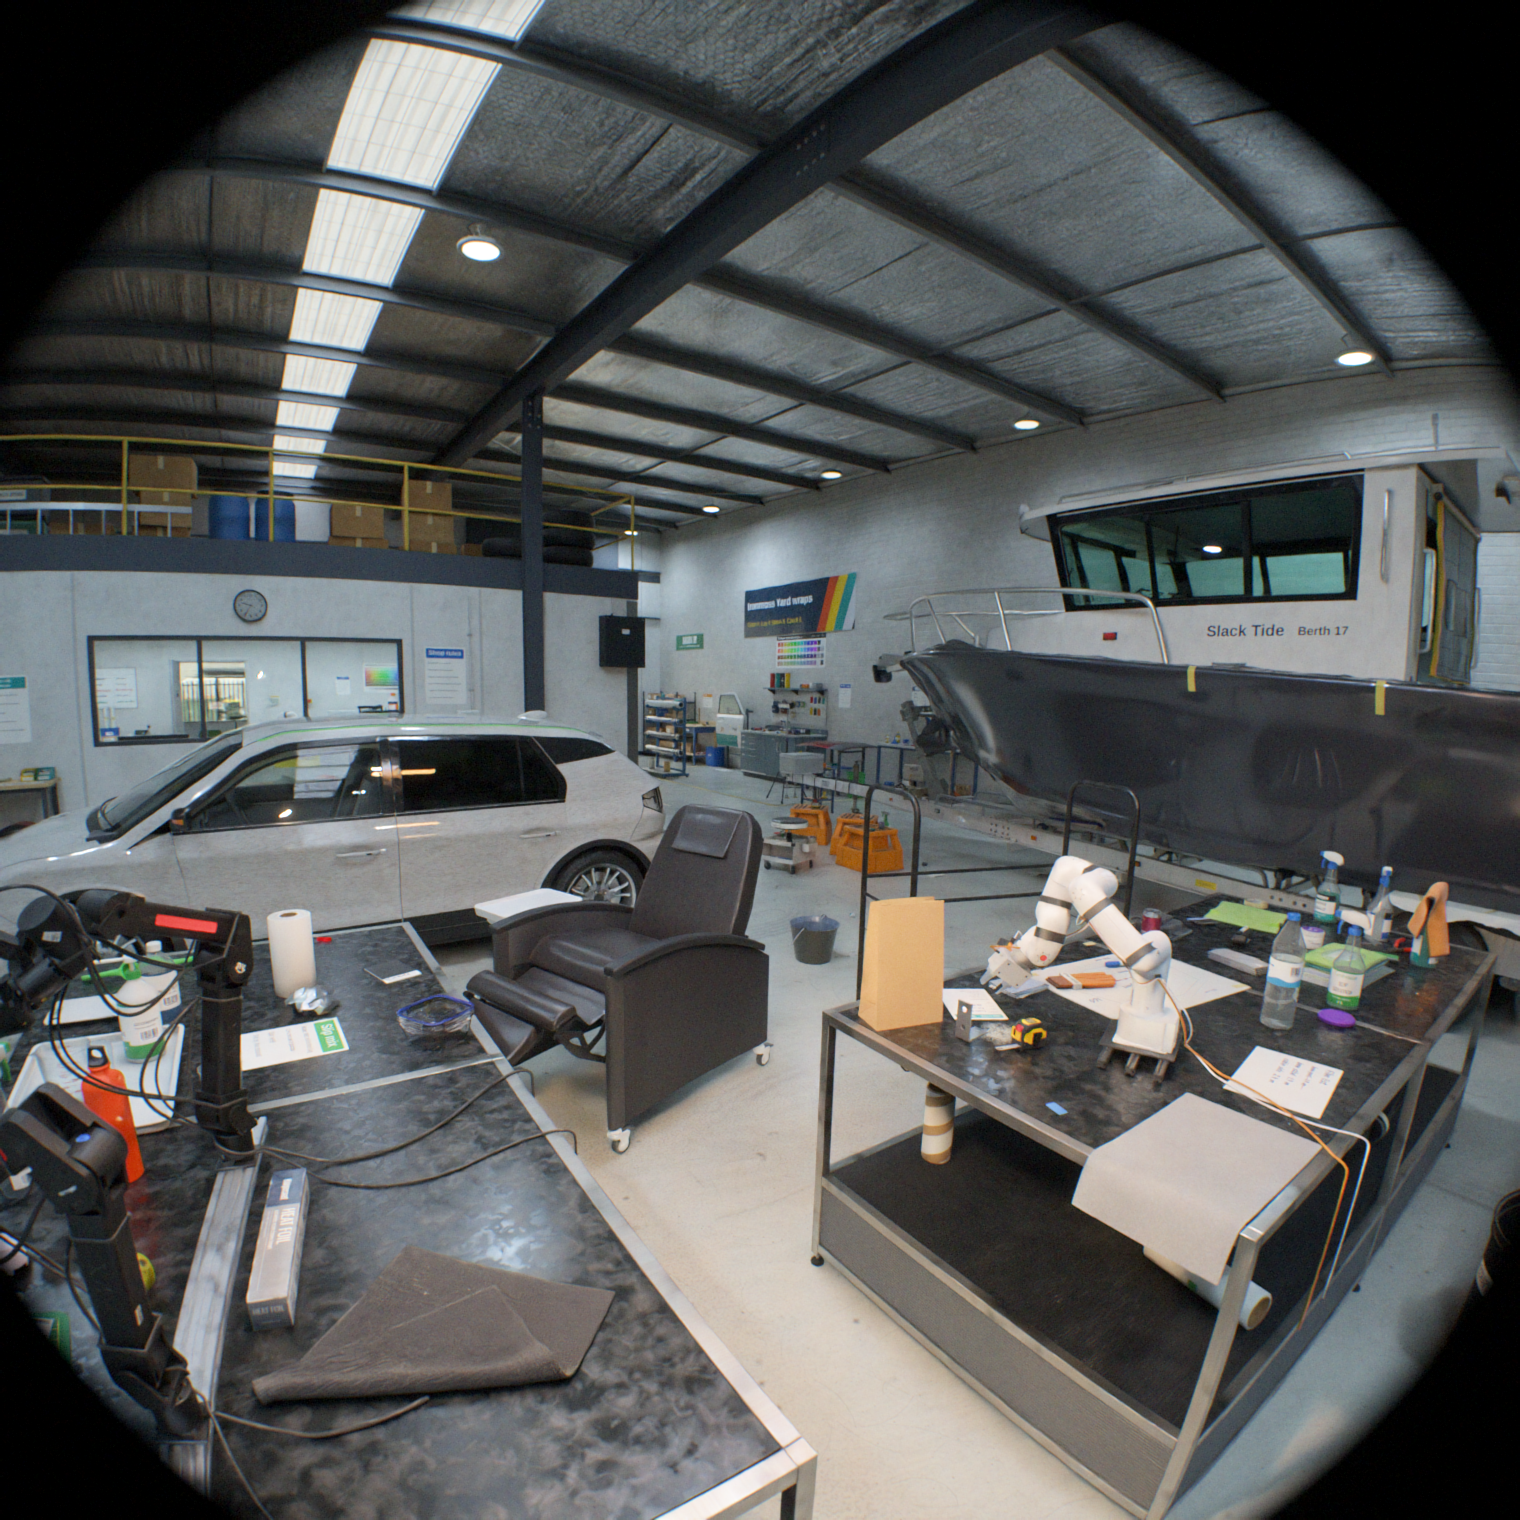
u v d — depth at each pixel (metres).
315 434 10.351
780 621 14.571
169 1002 1.816
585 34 3.300
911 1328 1.863
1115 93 3.474
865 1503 1.448
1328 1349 1.743
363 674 11.926
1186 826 4.783
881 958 1.953
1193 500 4.671
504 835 4.446
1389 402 6.313
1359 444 6.614
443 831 4.247
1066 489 9.411
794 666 14.340
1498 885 3.351
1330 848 4.054
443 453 11.250
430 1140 1.428
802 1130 2.920
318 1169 1.308
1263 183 4.005
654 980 2.777
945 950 5.014
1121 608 5.138
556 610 8.427
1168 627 4.873
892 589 12.100
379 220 5.152
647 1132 2.882
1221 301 5.681
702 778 14.277
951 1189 2.078
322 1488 0.711
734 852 3.319
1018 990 2.220
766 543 14.799
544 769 4.699
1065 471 9.393
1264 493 4.299
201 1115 1.204
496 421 8.683
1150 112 3.593
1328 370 6.653
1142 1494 1.311
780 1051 3.566
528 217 5.170
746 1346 1.889
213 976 1.214
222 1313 0.921
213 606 6.572
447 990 2.157
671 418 9.755
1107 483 8.937
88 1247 0.645
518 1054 2.505
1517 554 5.589
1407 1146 2.152
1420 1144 2.153
